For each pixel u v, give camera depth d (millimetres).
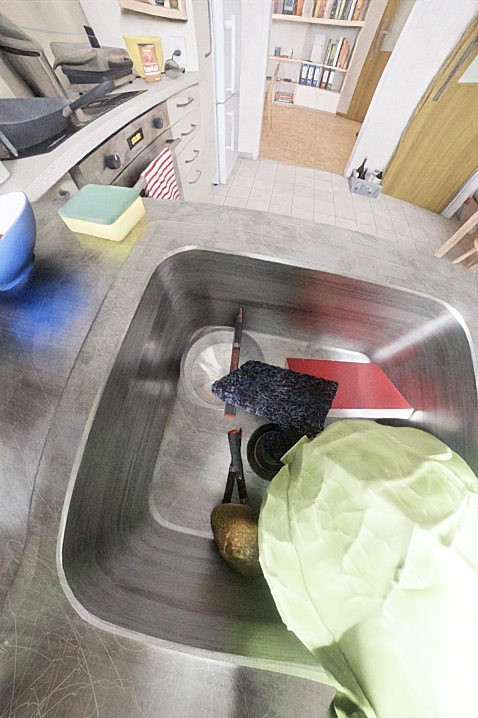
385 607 58
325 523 93
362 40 1904
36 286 200
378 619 57
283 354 364
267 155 1952
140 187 567
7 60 392
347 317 284
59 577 108
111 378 174
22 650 93
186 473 292
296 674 93
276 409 184
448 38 873
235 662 95
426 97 975
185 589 161
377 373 327
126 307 191
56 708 87
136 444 232
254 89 1278
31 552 111
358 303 253
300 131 2300
